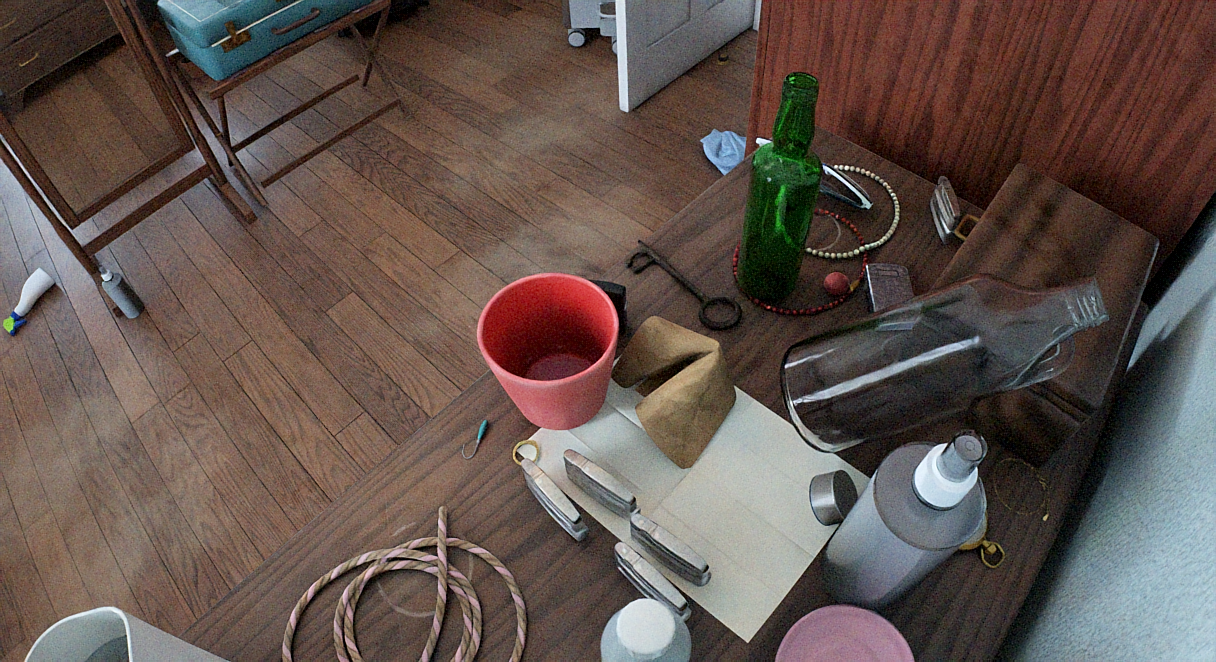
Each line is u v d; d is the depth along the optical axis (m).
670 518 0.516
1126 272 0.520
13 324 1.855
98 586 1.346
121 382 1.718
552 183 2.154
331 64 2.723
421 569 0.489
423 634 0.463
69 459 1.561
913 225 0.706
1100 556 0.434
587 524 0.515
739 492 0.527
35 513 1.457
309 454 1.576
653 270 0.675
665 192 2.111
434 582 0.487
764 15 0.872
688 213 0.724
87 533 1.430
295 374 1.725
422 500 0.530
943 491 0.335
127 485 1.517
